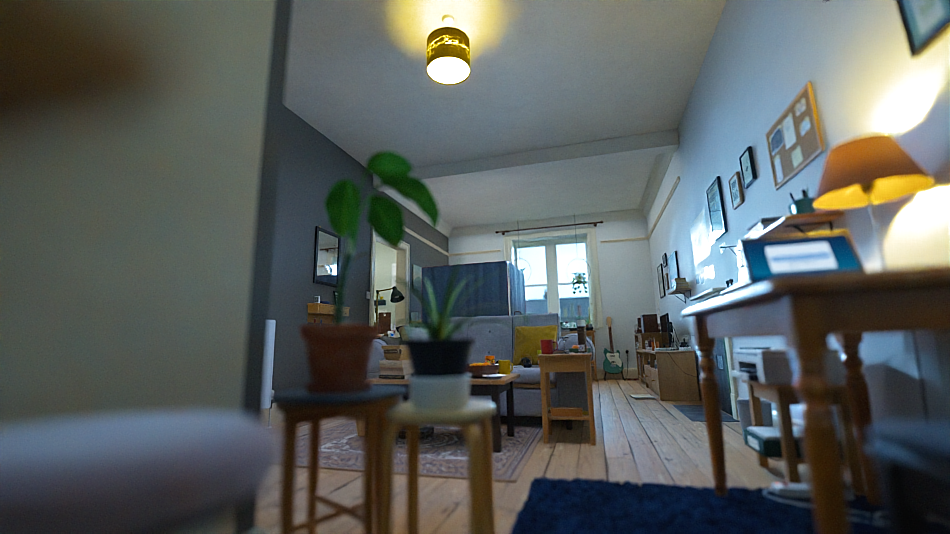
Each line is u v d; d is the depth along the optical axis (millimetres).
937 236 1209
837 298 852
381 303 8257
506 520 1454
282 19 1264
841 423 1642
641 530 1280
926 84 1201
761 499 1501
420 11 2758
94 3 102
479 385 2444
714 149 3237
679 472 1922
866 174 1194
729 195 2985
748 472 1881
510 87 3613
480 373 2505
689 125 3909
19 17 88
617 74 3472
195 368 906
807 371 837
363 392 1145
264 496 1733
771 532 1232
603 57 3260
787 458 1660
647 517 1373
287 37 1282
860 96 1501
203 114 971
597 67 3378
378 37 2983
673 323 5437
